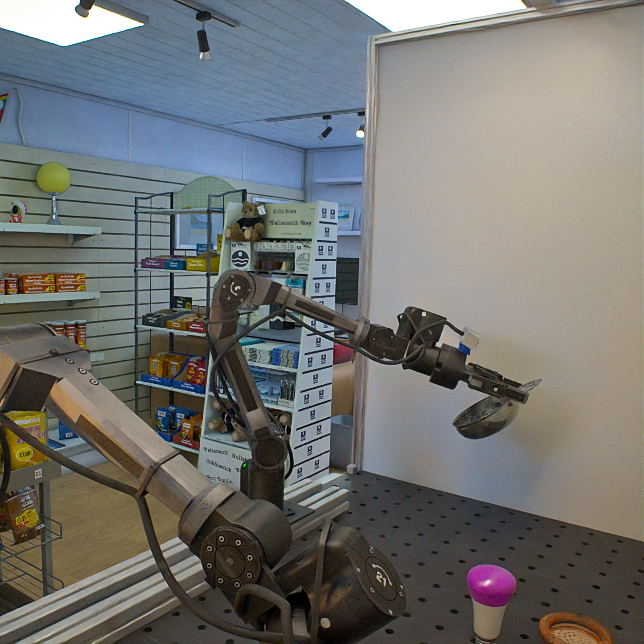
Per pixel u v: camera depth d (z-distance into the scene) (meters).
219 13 2.593
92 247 4.223
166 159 4.694
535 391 1.246
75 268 4.114
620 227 1.133
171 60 3.285
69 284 3.826
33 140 3.801
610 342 1.158
